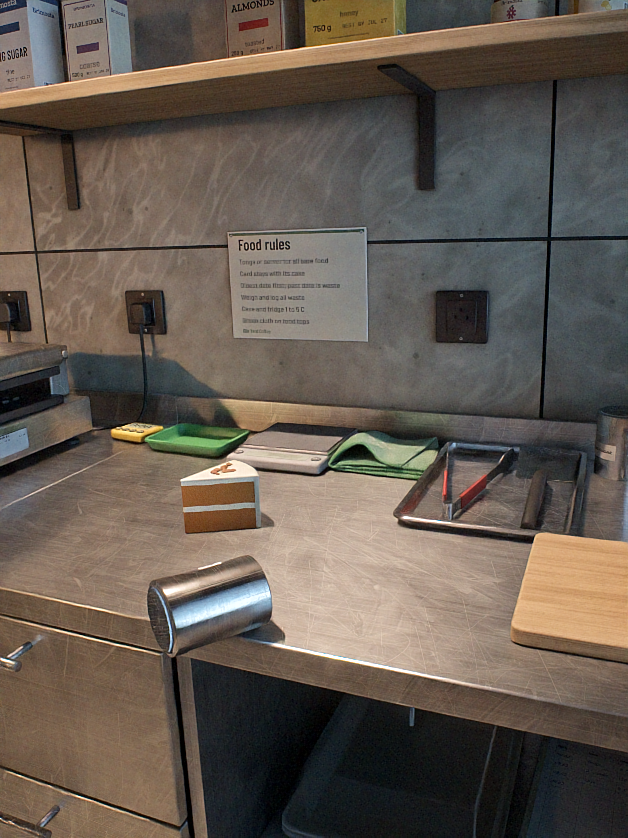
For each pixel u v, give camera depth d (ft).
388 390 4.061
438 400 3.964
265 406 4.338
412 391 4.009
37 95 3.505
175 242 4.347
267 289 4.176
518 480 3.402
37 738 2.728
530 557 2.505
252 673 2.861
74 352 4.854
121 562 2.704
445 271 3.774
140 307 4.429
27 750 2.772
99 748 2.602
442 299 3.792
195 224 4.265
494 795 3.103
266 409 4.340
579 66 3.058
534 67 3.065
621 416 3.320
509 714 1.889
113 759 2.588
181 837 2.563
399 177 3.743
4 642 2.657
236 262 4.208
